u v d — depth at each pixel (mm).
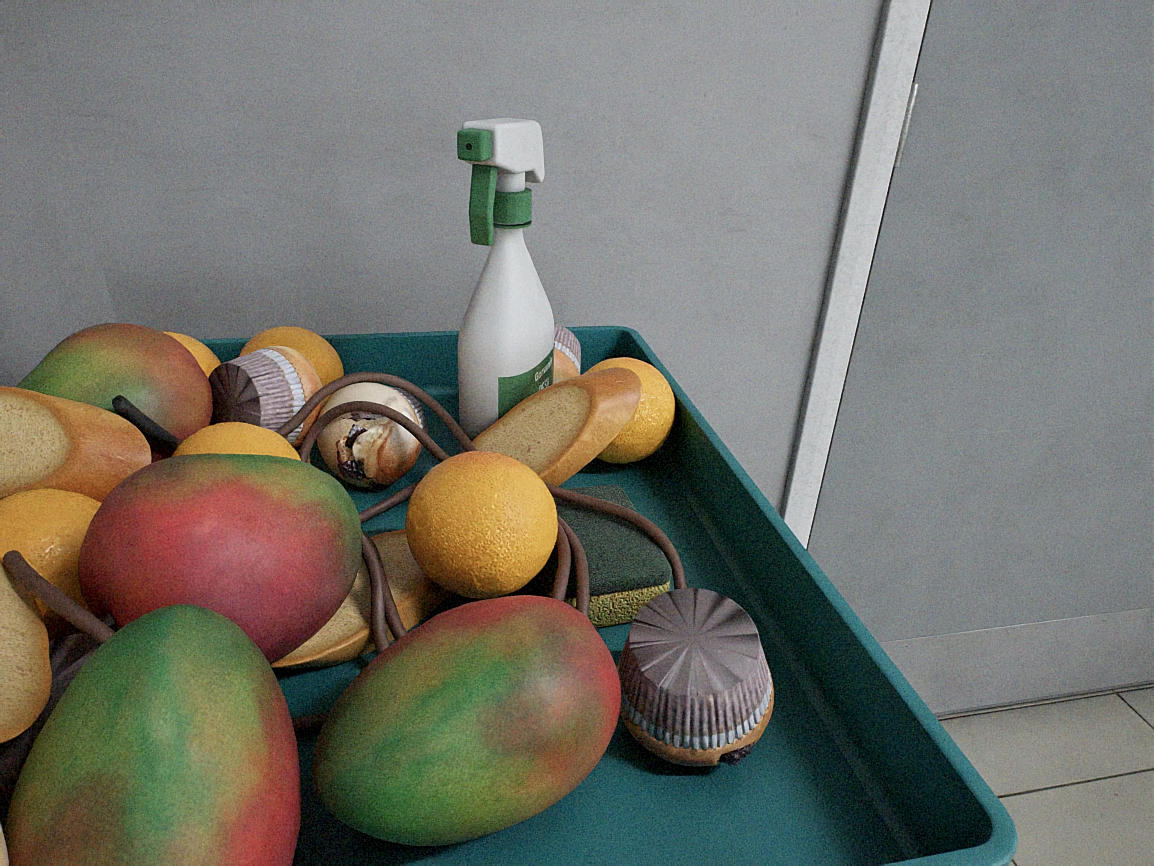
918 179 950
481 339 505
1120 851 1257
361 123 790
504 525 385
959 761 296
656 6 797
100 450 408
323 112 779
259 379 504
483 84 797
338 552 362
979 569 1308
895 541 1235
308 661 371
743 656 330
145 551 306
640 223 901
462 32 771
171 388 468
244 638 276
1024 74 915
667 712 327
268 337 579
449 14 761
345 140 795
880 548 1235
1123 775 1390
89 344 458
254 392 500
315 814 322
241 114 764
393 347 655
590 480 563
